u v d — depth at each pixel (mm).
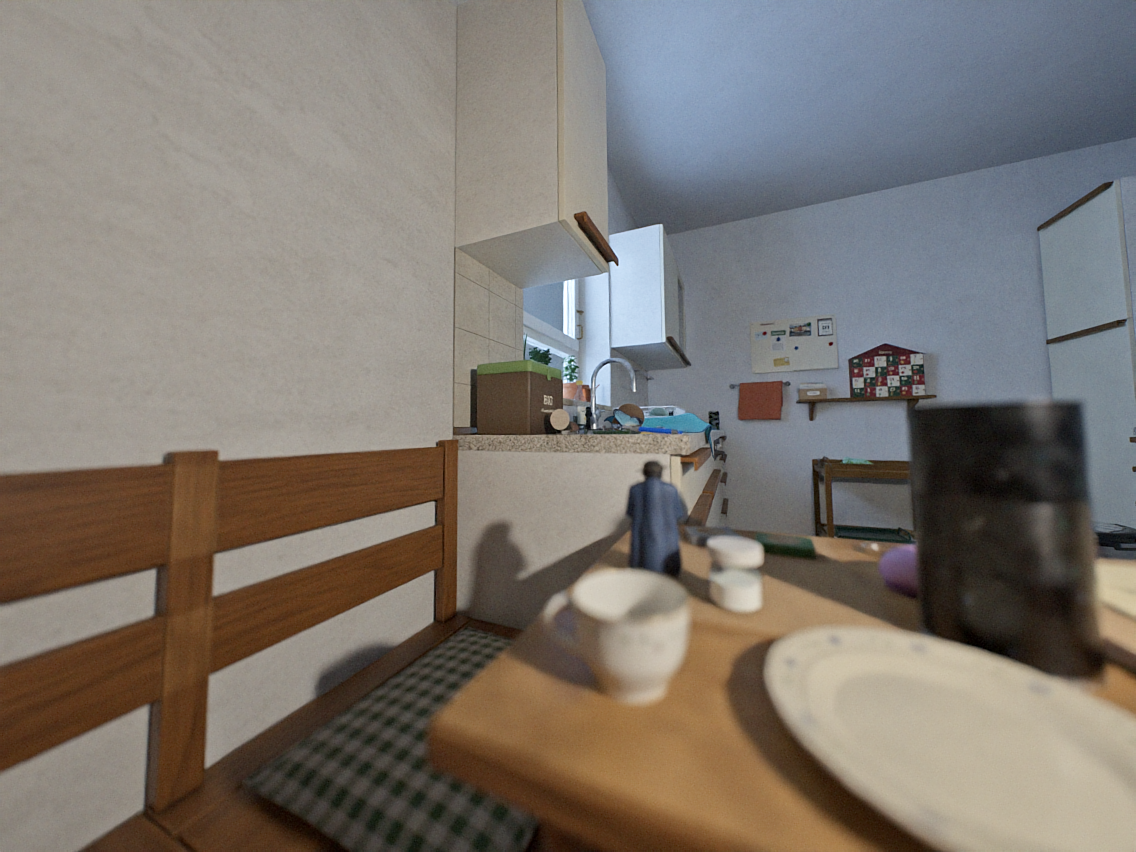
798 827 170
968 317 2404
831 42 1609
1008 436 274
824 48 1634
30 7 404
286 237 630
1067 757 197
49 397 407
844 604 375
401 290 846
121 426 454
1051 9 1489
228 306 554
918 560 329
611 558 515
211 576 493
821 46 1625
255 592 541
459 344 1011
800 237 2803
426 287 916
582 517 827
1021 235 2324
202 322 527
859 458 2594
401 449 787
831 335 2684
